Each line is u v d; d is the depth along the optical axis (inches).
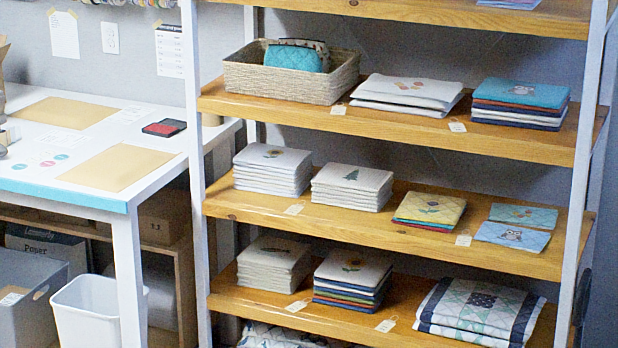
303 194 126.73
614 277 126.10
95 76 146.38
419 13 104.75
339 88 118.19
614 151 120.16
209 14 135.07
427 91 114.43
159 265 154.89
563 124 110.95
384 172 124.80
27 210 146.63
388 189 124.59
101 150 127.73
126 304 122.19
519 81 114.41
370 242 117.44
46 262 144.11
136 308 121.78
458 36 122.52
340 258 130.61
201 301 130.73
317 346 129.72
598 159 119.33
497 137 107.54
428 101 112.70
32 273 145.74
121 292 121.78
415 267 136.99
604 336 129.65
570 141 106.41
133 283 120.47
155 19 138.72
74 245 147.87
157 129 132.77
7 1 147.65
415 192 123.75
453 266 134.60
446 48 123.69
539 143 105.94
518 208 121.79
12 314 132.67
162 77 141.82
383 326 123.68
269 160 125.66
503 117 110.26
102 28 142.50
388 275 130.33
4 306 132.04
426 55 125.06
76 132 133.46
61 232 148.81
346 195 122.09
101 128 134.75
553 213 120.52
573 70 118.51
